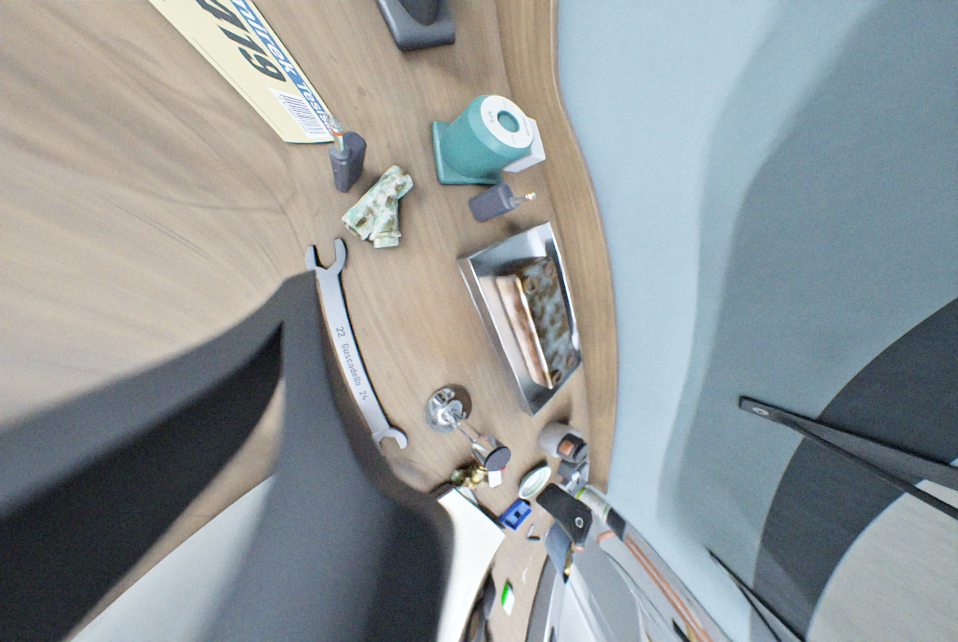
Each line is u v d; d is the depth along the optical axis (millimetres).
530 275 258
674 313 270
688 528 427
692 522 408
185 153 120
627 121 199
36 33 111
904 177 143
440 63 200
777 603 366
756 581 372
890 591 259
